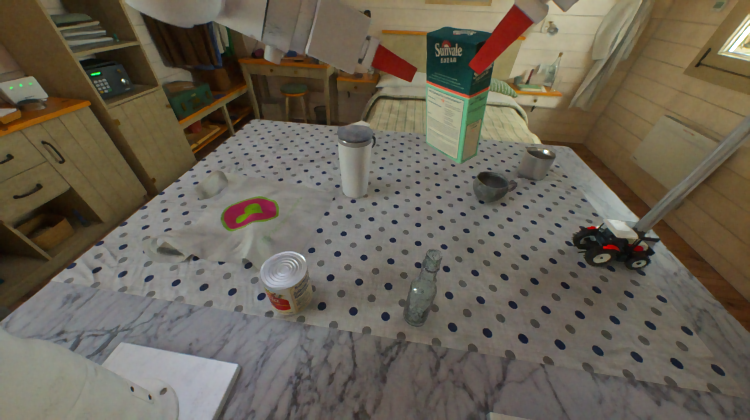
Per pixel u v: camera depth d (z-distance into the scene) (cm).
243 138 100.5
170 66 258.3
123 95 184.1
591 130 299.8
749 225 158.0
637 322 47.6
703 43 195.6
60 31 148.4
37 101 147.1
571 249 60.8
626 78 260.7
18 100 148.2
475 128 38.3
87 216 177.9
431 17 256.6
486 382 39.8
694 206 188.0
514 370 41.2
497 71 274.0
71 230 169.5
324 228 64.2
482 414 36.8
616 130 264.8
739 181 165.1
